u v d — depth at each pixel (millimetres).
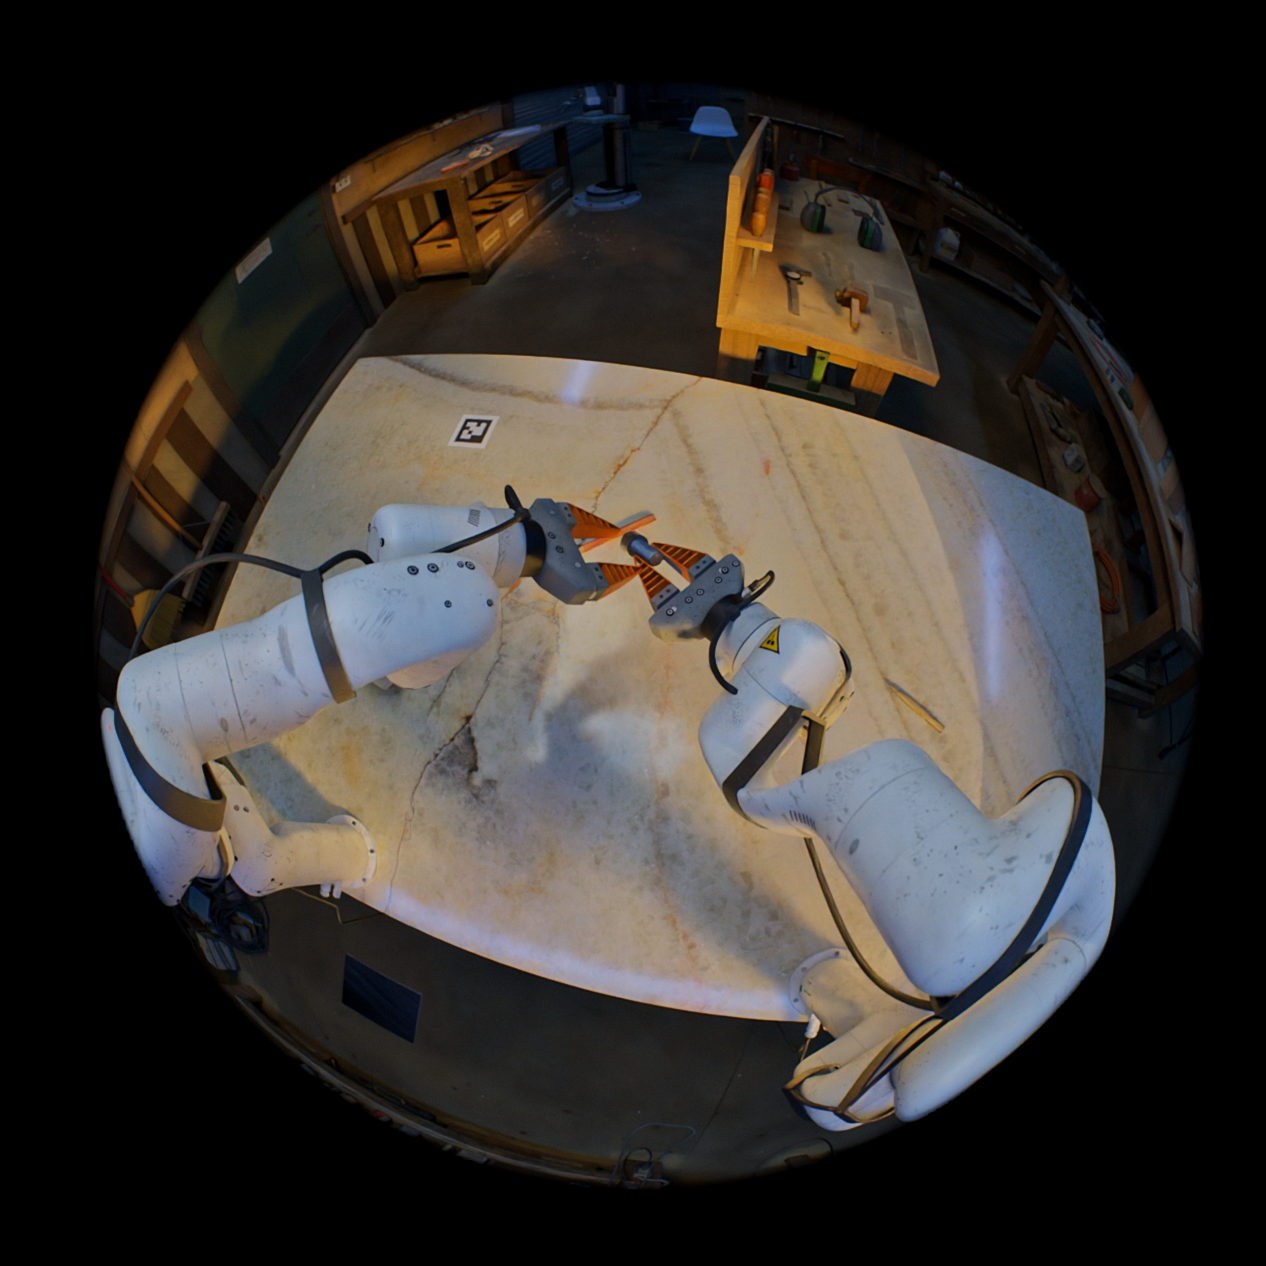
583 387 984
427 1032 1179
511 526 448
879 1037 355
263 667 261
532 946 657
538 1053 1176
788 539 862
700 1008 622
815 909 669
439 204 2136
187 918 1004
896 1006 388
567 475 910
